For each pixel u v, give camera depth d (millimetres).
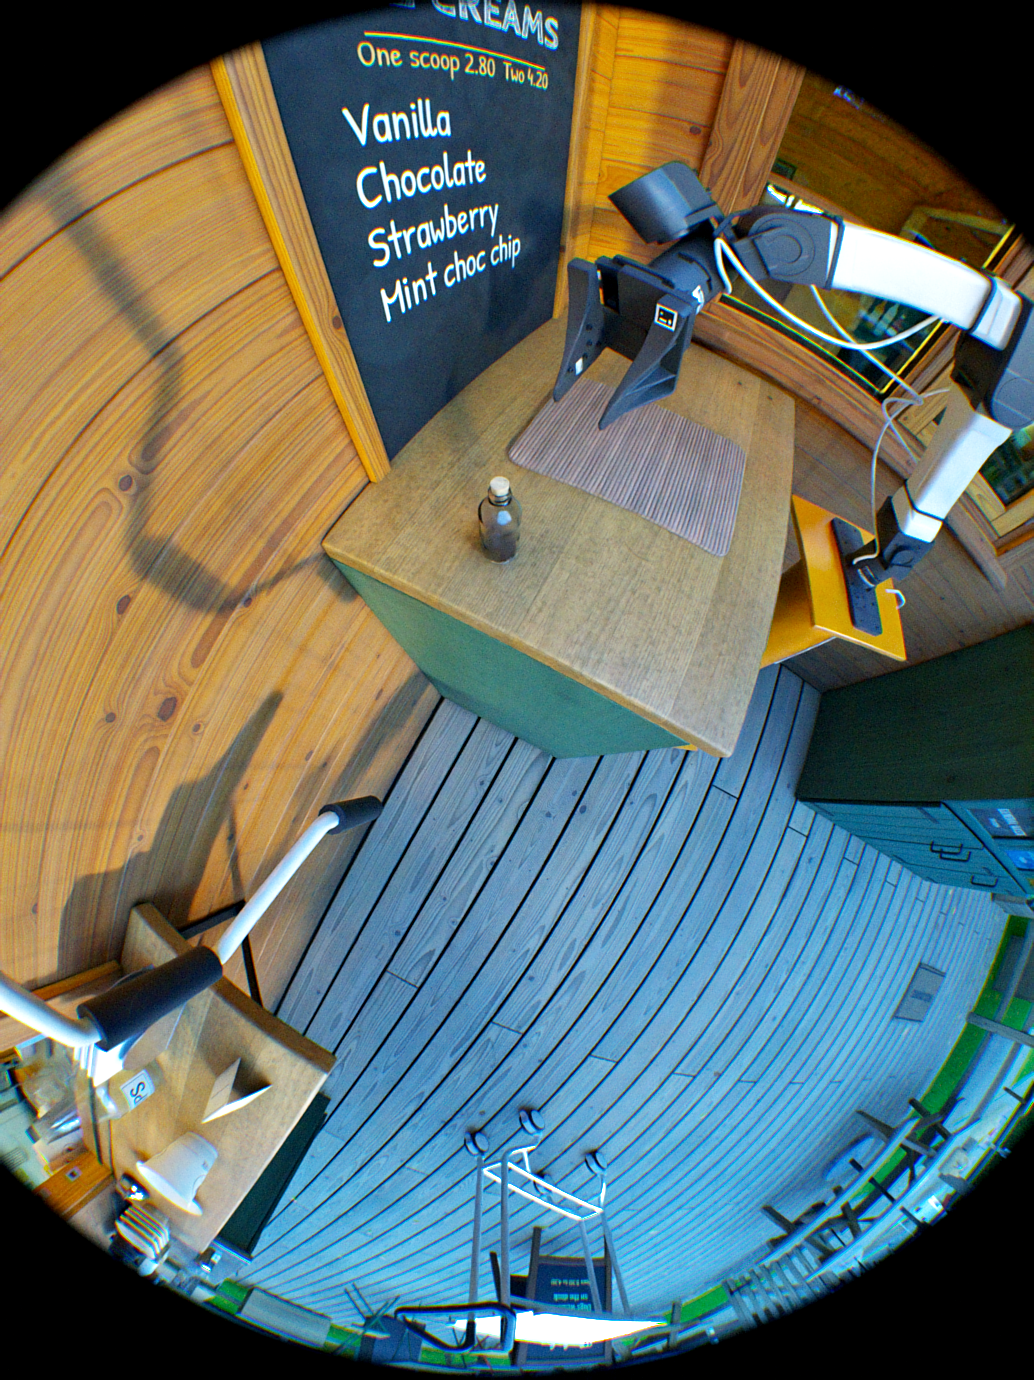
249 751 426
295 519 324
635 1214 648
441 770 1248
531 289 377
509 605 353
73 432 92
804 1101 805
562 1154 843
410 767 1250
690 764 1248
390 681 798
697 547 370
